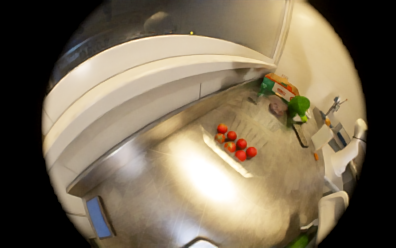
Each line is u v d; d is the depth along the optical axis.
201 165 0.209
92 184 0.101
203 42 0.175
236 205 0.153
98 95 0.062
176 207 0.143
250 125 0.308
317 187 0.144
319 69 0.461
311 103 0.782
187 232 0.110
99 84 0.083
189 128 0.275
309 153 0.246
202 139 0.255
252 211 0.142
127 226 0.085
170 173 0.189
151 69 0.102
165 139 0.243
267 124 0.323
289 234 0.073
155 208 0.133
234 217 0.135
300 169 0.203
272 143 0.267
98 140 0.109
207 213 0.141
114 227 0.068
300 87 0.831
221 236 0.107
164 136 0.237
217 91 0.316
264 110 0.383
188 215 0.135
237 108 0.361
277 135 0.292
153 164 0.195
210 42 0.186
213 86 0.283
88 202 0.066
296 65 0.717
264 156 0.235
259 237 0.094
